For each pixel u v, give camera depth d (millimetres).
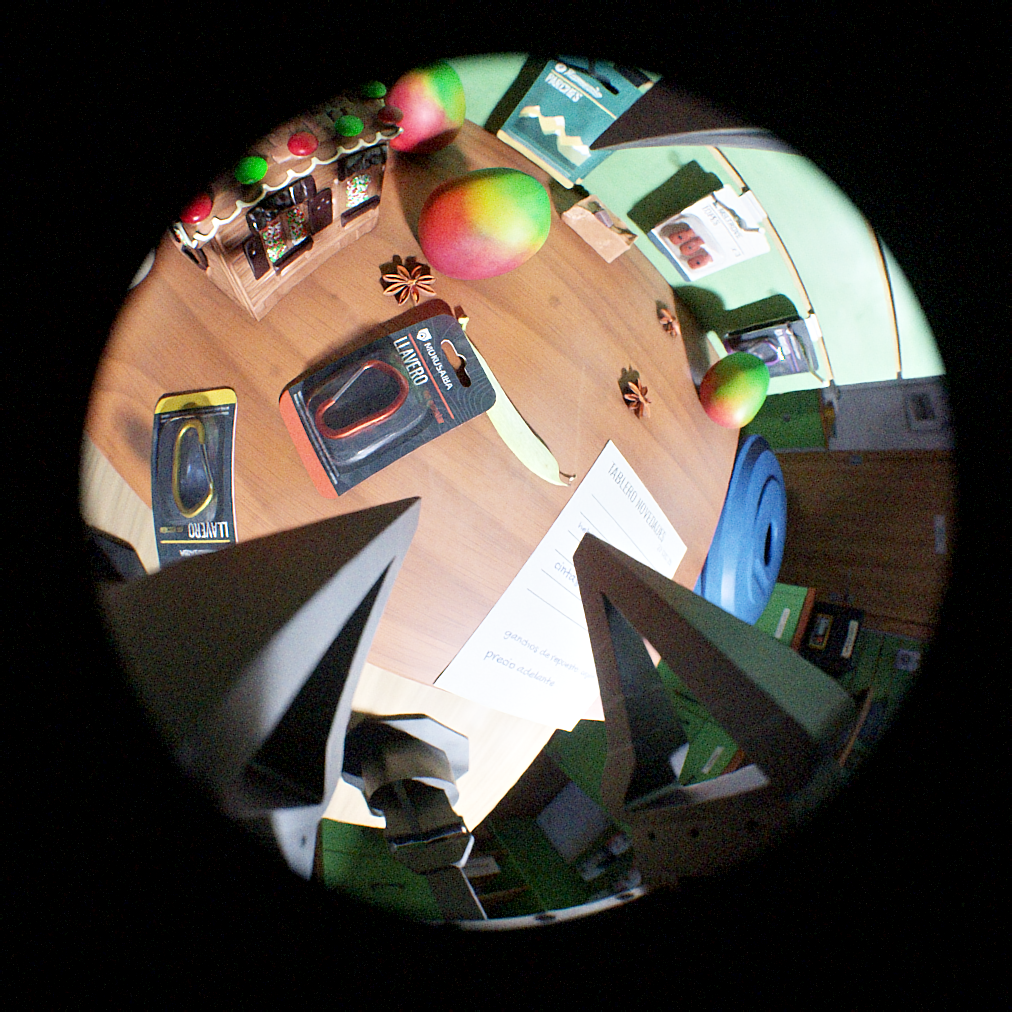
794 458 1381
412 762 255
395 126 57
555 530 199
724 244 159
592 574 75
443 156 142
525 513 189
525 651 191
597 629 68
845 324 148
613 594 65
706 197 138
